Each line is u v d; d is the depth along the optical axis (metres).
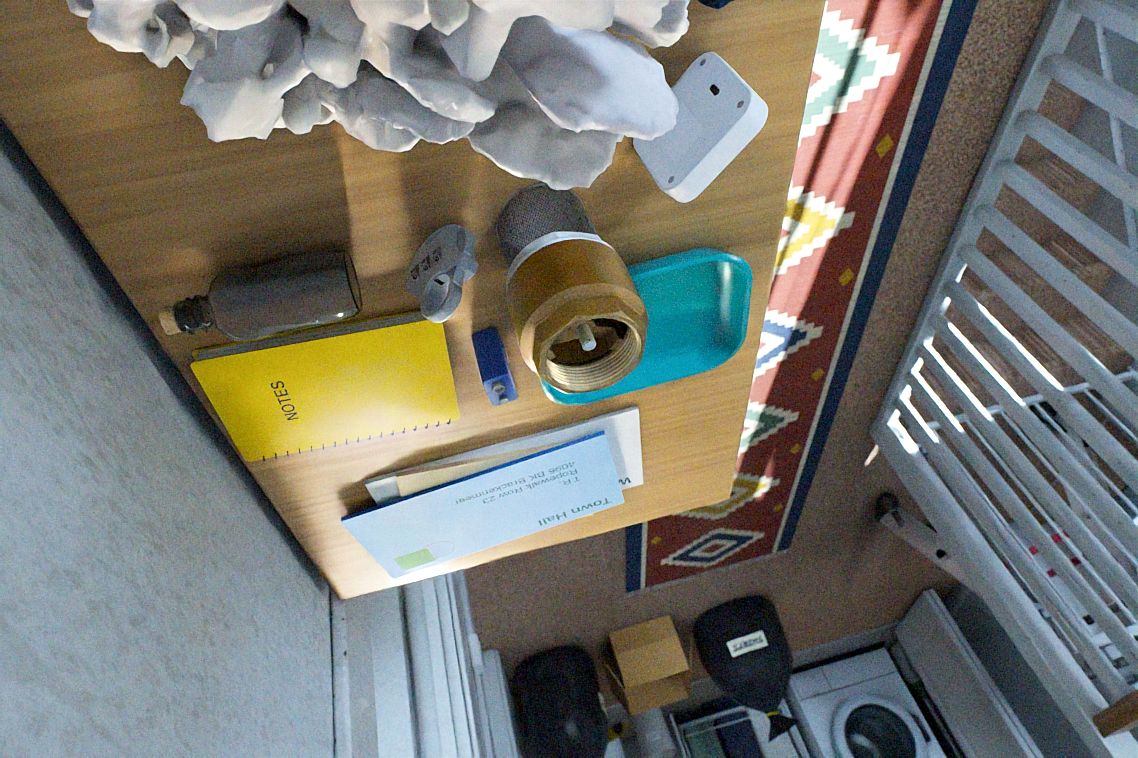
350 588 0.657
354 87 0.267
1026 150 2.394
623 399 0.556
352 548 0.611
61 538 0.308
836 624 3.616
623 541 2.415
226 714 0.423
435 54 0.229
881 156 1.482
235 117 0.225
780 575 2.971
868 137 1.438
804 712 3.834
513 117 0.265
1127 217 2.272
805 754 3.836
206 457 0.479
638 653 2.840
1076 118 2.347
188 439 0.458
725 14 0.354
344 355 0.437
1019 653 3.308
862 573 3.192
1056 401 1.533
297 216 0.376
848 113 1.384
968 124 1.484
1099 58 2.239
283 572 0.579
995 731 3.216
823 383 2.027
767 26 0.364
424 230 0.402
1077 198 2.334
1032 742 3.065
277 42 0.228
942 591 3.660
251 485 0.552
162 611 0.377
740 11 0.355
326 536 0.589
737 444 0.644
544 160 0.265
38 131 0.316
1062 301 2.389
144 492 0.387
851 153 1.456
